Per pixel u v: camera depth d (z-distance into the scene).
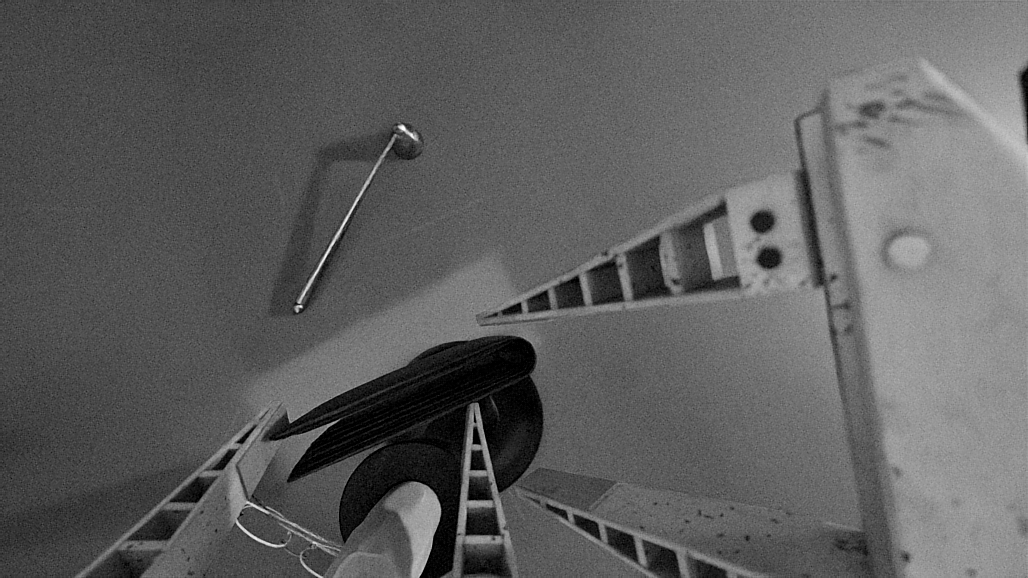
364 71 0.473
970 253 0.062
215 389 0.448
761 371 0.471
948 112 0.062
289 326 0.454
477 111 0.475
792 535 0.109
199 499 0.150
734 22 0.493
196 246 0.456
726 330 0.472
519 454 0.450
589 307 0.120
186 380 0.447
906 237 0.066
